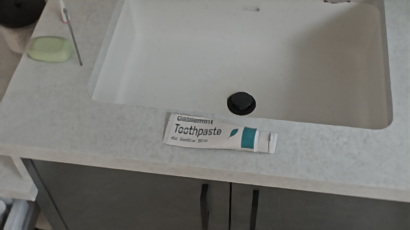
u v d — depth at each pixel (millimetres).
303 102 1094
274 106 1094
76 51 905
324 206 887
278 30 1151
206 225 938
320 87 1114
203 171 814
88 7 1022
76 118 865
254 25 1151
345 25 1115
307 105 1089
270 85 1126
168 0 1134
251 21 1144
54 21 1001
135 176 899
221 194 905
